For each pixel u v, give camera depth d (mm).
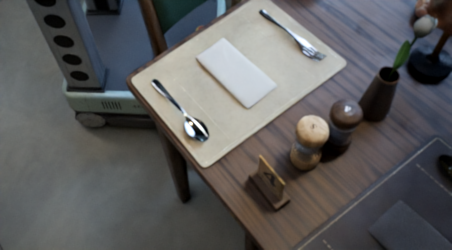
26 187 1808
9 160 1886
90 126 1901
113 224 1675
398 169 890
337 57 1050
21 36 2255
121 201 1719
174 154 1347
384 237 822
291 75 1042
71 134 1909
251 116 1001
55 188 1787
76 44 1485
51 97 2027
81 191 1764
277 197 882
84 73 1616
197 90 1058
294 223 870
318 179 909
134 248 1617
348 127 837
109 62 1757
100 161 1822
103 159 1825
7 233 1717
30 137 1931
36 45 2208
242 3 1187
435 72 977
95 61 1602
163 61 1118
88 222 1693
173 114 1033
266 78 1041
